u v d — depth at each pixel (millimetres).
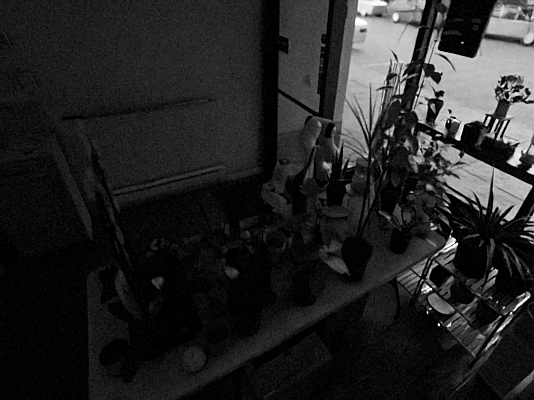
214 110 2979
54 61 2172
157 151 2870
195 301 1355
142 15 2308
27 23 2022
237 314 1162
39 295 2161
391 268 1584
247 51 2871
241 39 2787
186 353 1095
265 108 3272
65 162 2435
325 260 1192
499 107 1991
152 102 2638
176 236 2710
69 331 1963
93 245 2563
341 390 1769
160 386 1073
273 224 1811
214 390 1440
